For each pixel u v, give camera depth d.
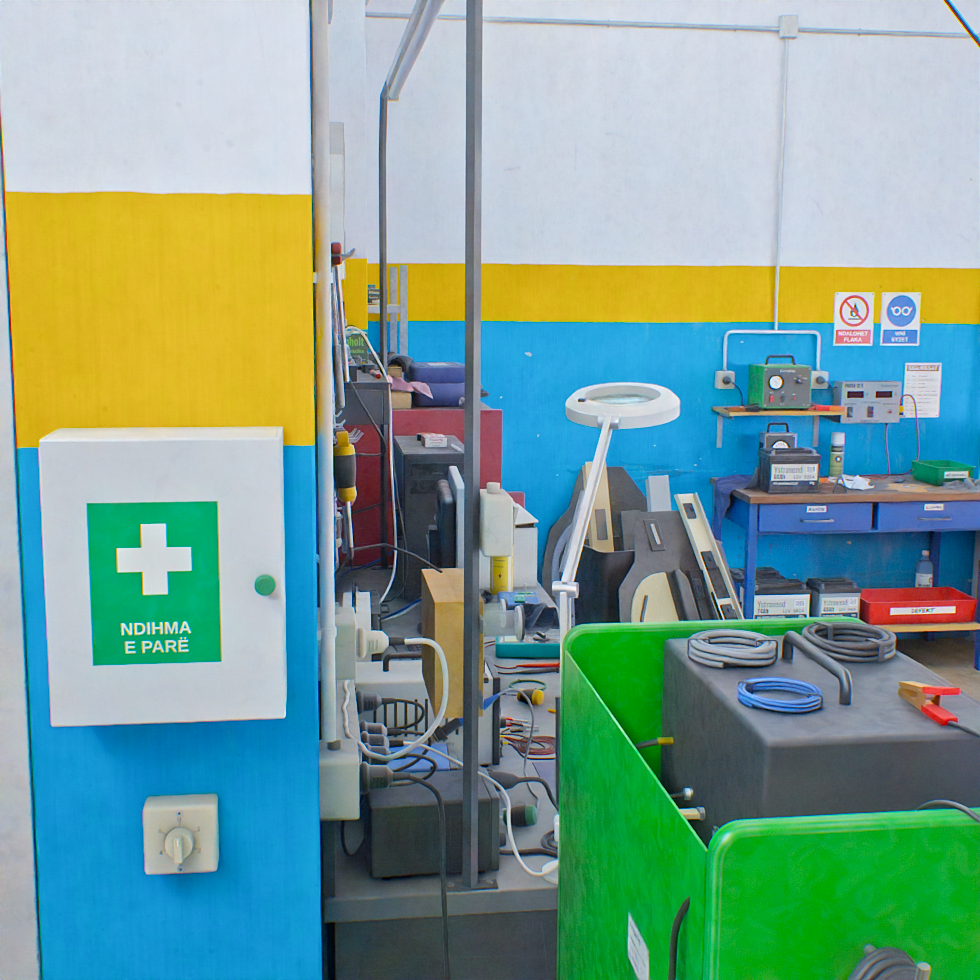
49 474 1.324
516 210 6.120
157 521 1.346
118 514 1.339
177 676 1.373
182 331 1.428
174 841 1.443
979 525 6.055
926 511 6.008
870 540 6.612
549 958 1.926
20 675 1.458
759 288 6.336
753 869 1.096
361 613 2.835
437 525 3.342
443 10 5.940
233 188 1.413
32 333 1.407
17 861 1.489
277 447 1.352
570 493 6.361
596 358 6.278
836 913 1.112
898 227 6.385
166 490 1.343
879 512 5.977
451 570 2.054
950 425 6.577
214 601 1.366
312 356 1.452
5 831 1.482
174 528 1.349
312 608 1.494
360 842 2.053
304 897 1.545
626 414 2.115
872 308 6.426
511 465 6.300
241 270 1.427
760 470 6.055
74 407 1.424
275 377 1.449
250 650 1.380
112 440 1.328
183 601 1.362
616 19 6.051
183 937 1.532
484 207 6.098
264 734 1.508
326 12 1.515
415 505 3.559
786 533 5.950
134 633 1.360
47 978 1.517
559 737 1.904
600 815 1.521
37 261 1.396
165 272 1.416
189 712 1.381
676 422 6.380
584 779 1.608
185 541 1.353
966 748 1.372
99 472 1.331
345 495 1.850
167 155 1.398
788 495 5.893
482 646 1.867
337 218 4.029
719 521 6.243
